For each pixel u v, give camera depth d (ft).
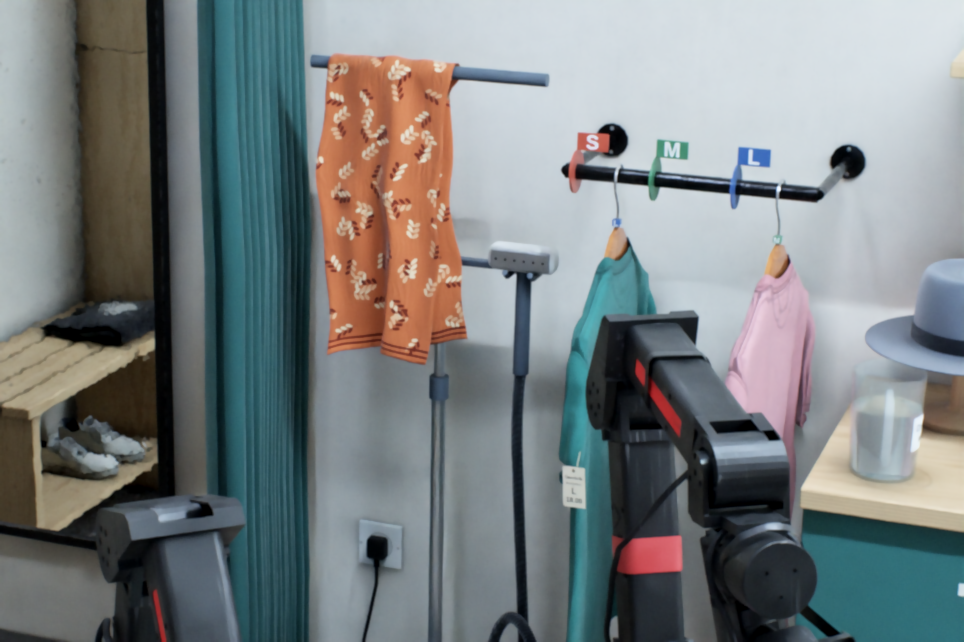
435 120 10.683
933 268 10.046
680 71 10.849
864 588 9.392
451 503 12.021
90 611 13.141
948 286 9.813
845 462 9.647
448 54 11.276
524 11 11.058
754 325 9.703
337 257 11.083
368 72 10.718
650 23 10.835
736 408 5.534
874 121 10.565
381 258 11.037
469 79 10.576
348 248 11.031
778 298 9.999
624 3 10.855
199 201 12.063
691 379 5.679
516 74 10.480
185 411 12.487
